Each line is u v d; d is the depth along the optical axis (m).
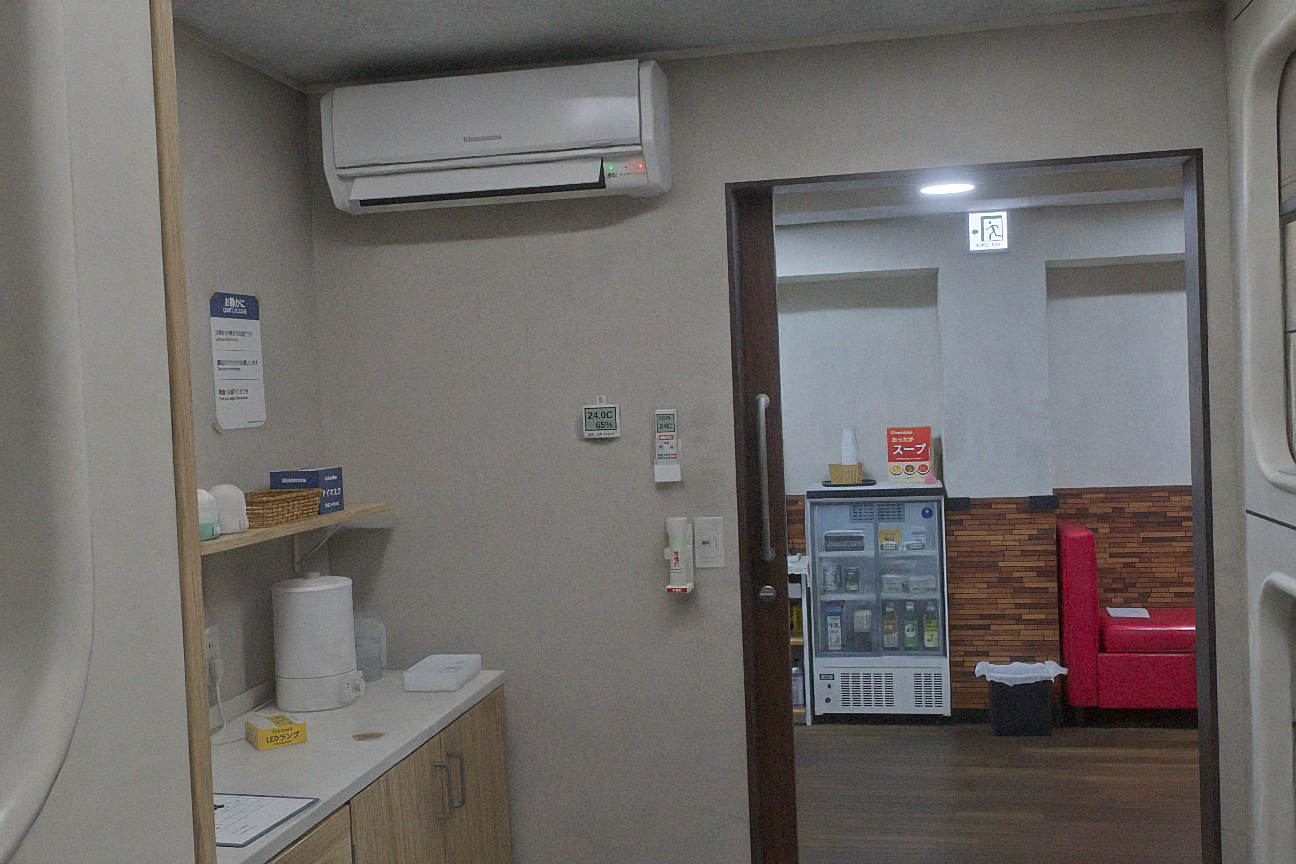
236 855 1.856
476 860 2.831
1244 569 2.730
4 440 0.632
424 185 2.898
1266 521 2.511
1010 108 2.829
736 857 3.016
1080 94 2.799
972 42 2.839
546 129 2.817
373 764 2.302
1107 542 5.802
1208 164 2.754
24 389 0.629
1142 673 5.328
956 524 5.536
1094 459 5.803
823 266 5.611
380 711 2.700
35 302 0.626
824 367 6.023
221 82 2.754
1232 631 2.782
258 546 2.843
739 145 2.948
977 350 5.497
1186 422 5.720
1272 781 2.553
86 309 0.671
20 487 0.631
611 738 3.064
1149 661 5.321
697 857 3.034
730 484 2.984
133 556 0.705
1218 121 2.746
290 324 3.030
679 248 2.985
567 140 2.809
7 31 0.623
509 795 3.120
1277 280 2.514
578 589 3.065
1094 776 4.740
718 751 3.014
